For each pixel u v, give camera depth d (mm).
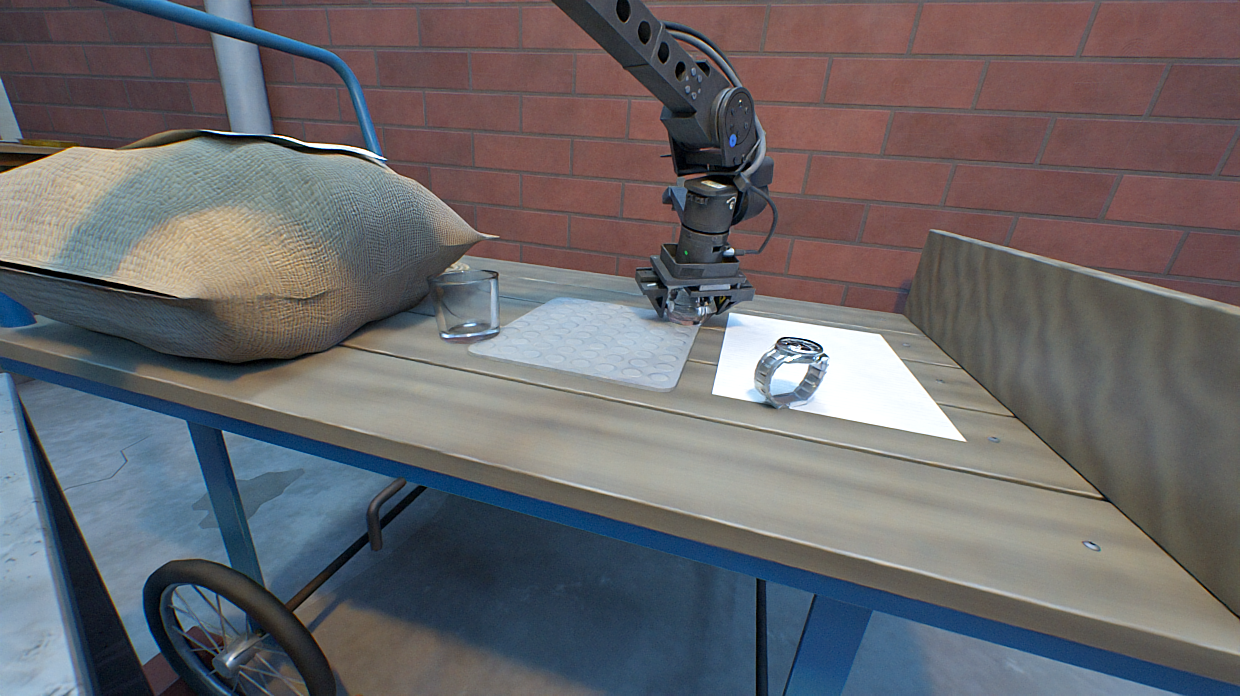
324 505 1054
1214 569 244
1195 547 255
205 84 1131
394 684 710
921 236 816
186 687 656
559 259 1024
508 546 982
